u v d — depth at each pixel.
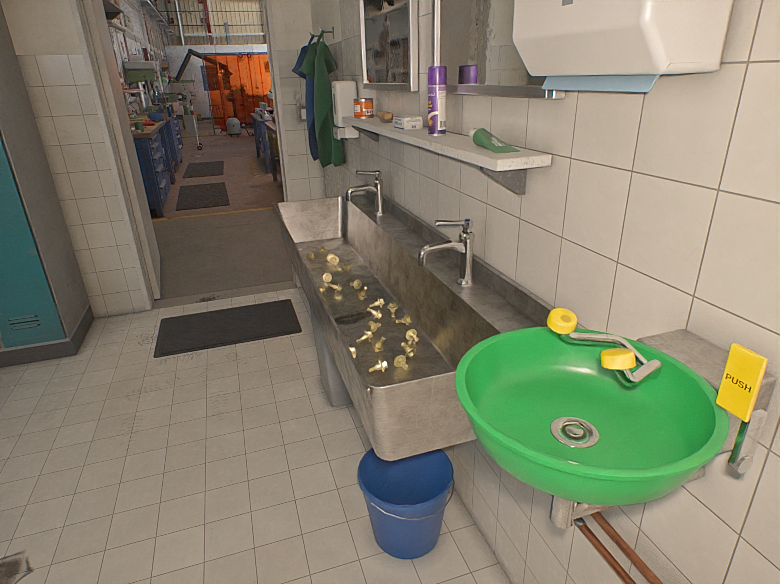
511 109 1.063
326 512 1.682
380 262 1.795
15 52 2.530
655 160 0.728
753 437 0.487
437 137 1.259
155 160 5.406
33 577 1.495
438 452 1.581
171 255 4.222
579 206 0.903
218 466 1.899
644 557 0.879
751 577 0.681
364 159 2.233
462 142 1.155
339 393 2.191
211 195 6.341
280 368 2.525
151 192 5.338
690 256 0.696
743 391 0.472
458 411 0.959
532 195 1.037
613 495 0.489
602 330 0.894
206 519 1.672
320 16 2.666
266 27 2.907
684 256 0.706
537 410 0.668
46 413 2.241
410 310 1.532
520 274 1.129
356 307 1.607
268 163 7.639
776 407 0.612
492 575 1.453
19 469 1.919
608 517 0.959
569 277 0.961
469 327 1.168
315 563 1.507
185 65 16.589
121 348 2.769
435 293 1.345
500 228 1.183
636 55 0.601
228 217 5.325
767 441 0.630
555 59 0.741
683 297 0.718
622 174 0.793
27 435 2.104
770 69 0.560
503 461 0.542
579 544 1.067
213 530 1.630
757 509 0.657
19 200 2.333
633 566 0.911
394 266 1.652
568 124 0.897
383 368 1.241
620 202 0.806
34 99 2.630
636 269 0.795
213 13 22.132
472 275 1.332
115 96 2.996
